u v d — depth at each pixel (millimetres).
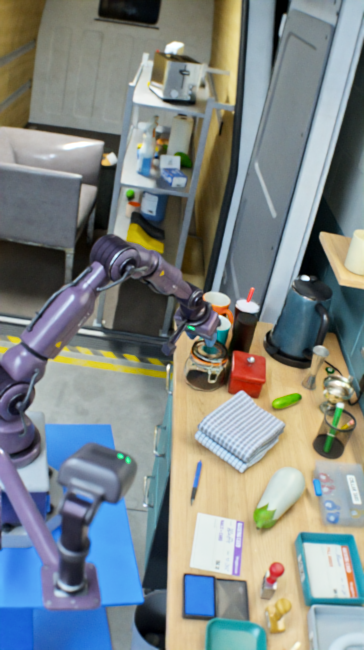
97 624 1848
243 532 1218
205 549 1163
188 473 1335
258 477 1359
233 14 3419
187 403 1537
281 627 1015
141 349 3214
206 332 1401
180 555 1143
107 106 6225
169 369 1794
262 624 1035
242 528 1223
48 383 2849
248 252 2379
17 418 1061
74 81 6066
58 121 6298
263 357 1646
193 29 5776
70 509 543
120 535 1216
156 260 1151
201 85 3298
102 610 1897
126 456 616
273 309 1995
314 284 1712
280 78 2189
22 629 1440
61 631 1800
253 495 1310
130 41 5854
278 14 3812
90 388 2876
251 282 2247
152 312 3530
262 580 1106
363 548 1223
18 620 1411
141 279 1186
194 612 1023
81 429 1459
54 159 3653
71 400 2780
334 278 2055
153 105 2693
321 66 1615
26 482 1068
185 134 3246
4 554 1119
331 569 1153
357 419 1596
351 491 1313
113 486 564
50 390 2810
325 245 1694
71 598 608
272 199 2083
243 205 2585
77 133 6191
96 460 579
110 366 3043
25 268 3697
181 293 1292
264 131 2368
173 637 986
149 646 1595
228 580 1105
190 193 2922
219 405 1552
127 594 1098
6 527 1113
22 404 1027
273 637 1014
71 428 1455
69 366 2984
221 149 3698
